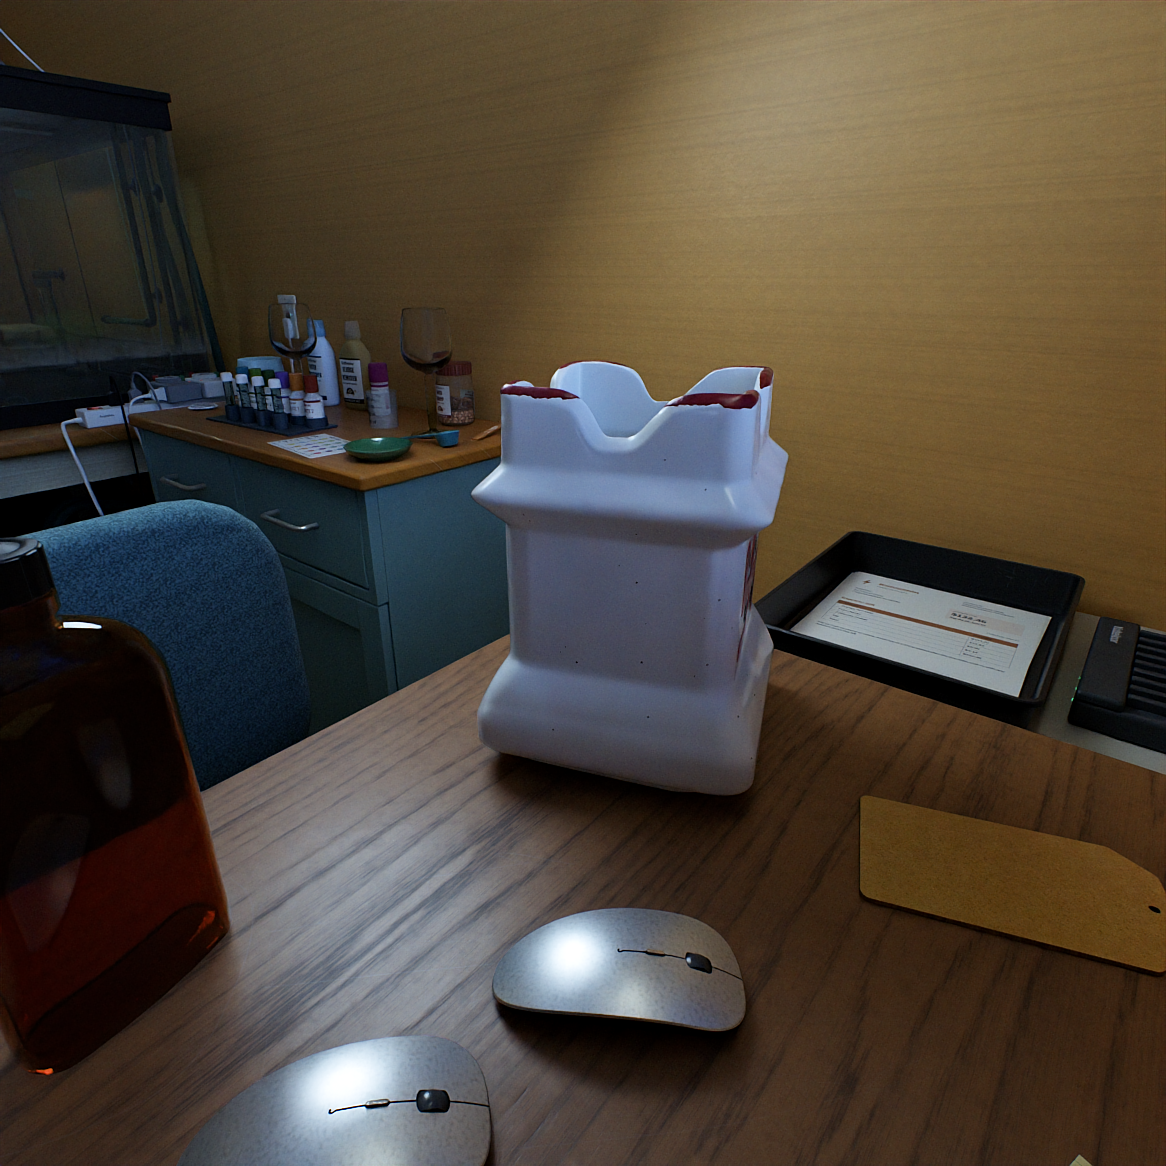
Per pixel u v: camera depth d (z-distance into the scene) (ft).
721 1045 1.003
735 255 3.216
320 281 5.160
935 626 2.585
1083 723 2.026
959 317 2.746
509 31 3.586
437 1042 0.956
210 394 5.316
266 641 1.940
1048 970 1.110
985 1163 0.870
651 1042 1.007
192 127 5.580
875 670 2.107
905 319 2.865
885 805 1.439
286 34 4.601
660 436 1.219
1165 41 2.186
